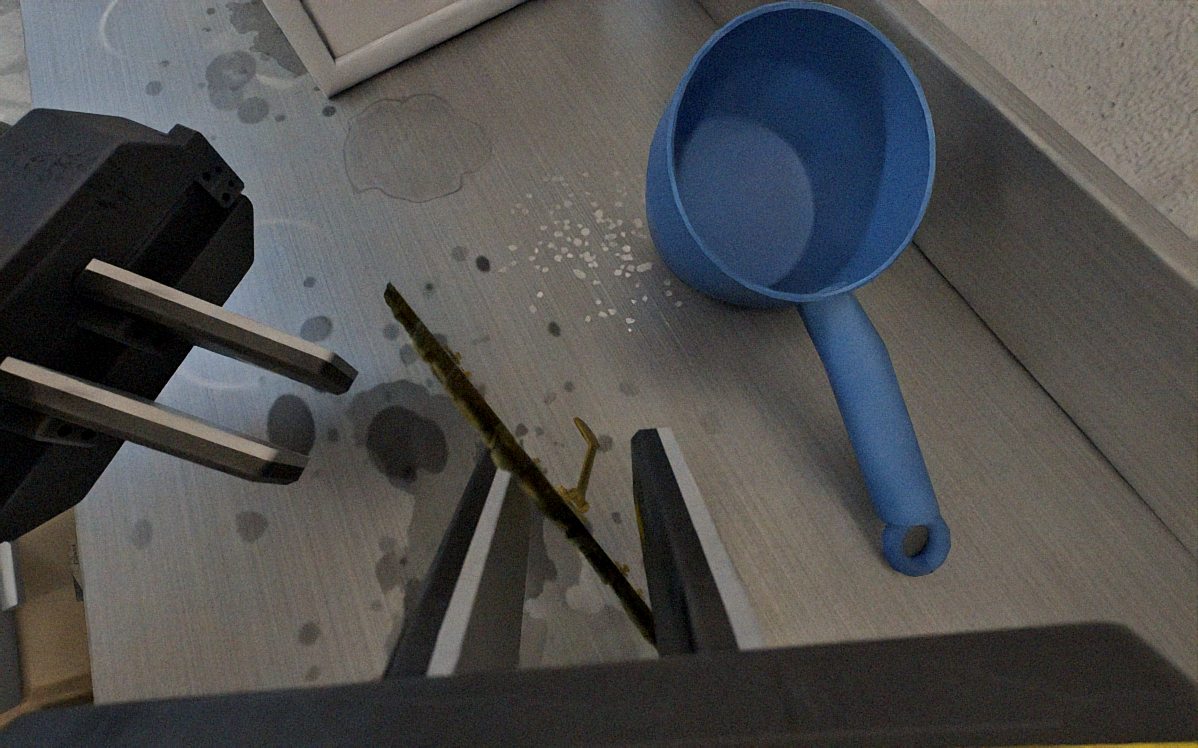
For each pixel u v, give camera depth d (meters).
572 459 0.230
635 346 0.250
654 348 0.250
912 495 0.191
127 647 0.205
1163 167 0.175
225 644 0.205
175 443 0.101
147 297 0.107
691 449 0.231
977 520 0.217
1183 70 0.161
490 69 0.325
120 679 0.201
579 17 0.342
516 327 0.256
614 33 0.335
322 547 0.218
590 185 0.288
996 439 0.230
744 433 0.233
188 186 0.125
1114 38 0.172
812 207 0.254
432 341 0.069
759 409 0.237
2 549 0.730
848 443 0.230
